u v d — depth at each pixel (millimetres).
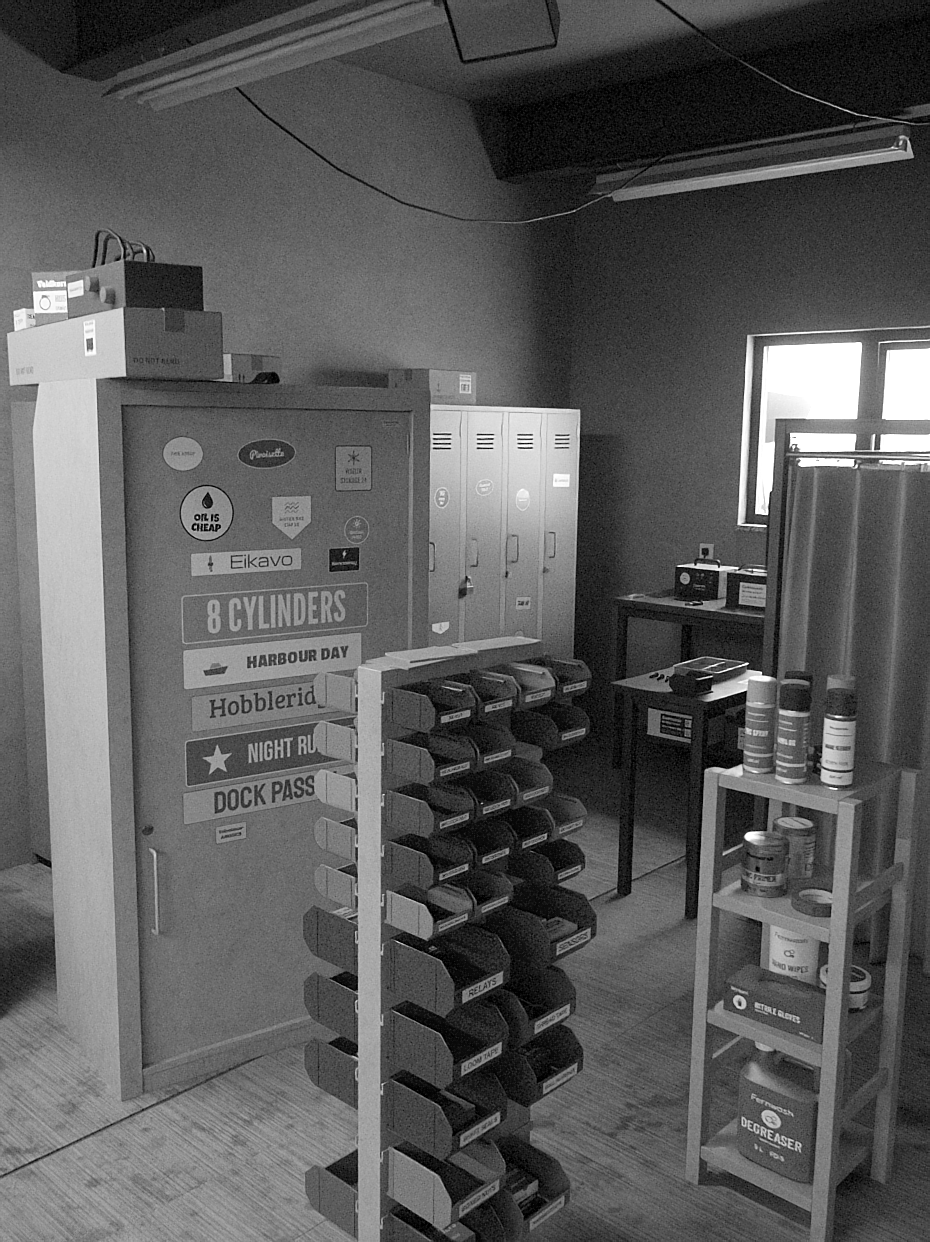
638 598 5983
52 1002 3580
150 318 2676
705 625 5668
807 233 5813
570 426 6146
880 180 5541
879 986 3754
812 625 3931
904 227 5489
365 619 3313
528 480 5946
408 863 2031
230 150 5019
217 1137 2913
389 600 3351
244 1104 3056
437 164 5915
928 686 3821
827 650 3989
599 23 4844
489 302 6313
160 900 3069
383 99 5607
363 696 2058
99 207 4612
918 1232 2600
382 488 3287
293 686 3209
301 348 5421
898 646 3726
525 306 6531
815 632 3946
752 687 2575
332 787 2150
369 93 5540
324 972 3396
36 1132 2923
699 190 6192
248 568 3085
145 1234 2561
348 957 2182
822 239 5764
